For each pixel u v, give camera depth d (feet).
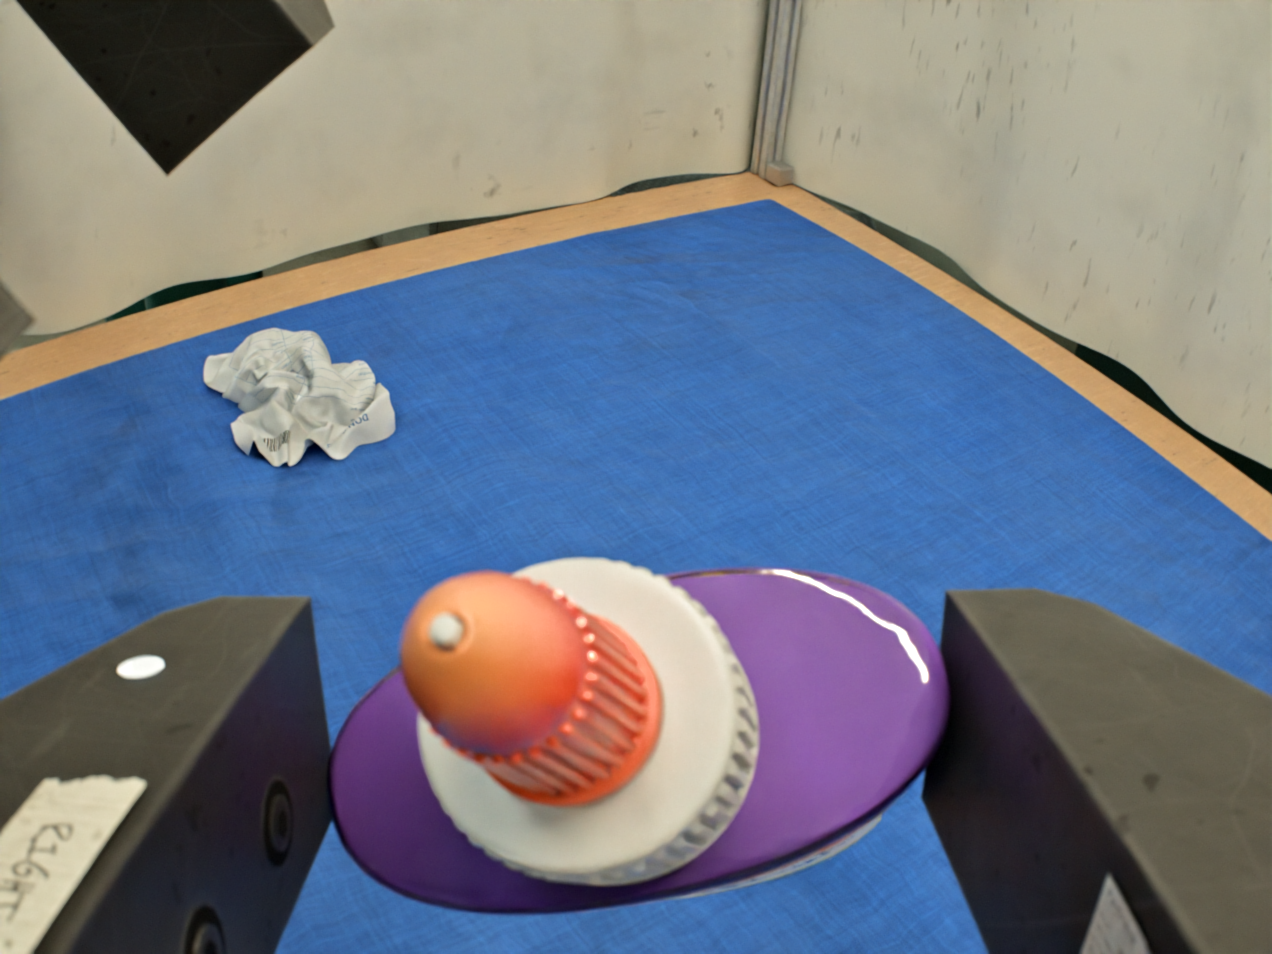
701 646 0.268
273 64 0.354
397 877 0.323
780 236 2.809
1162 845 0.193
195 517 1.762
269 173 2.377
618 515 1.854
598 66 2.677
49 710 0.258
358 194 2.572
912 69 2.678
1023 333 2.505
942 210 2.788
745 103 3.033
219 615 0.328
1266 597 1.769
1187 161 2.087
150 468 1.863
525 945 1.198
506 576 0.206
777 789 0.306
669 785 0.256
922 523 1.889
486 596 0.192
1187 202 2.122
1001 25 2.371
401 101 2.496
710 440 2.037
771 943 1.216
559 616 0.204
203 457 1.887
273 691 0.303
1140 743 0.236
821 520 1.878
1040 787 0.248
